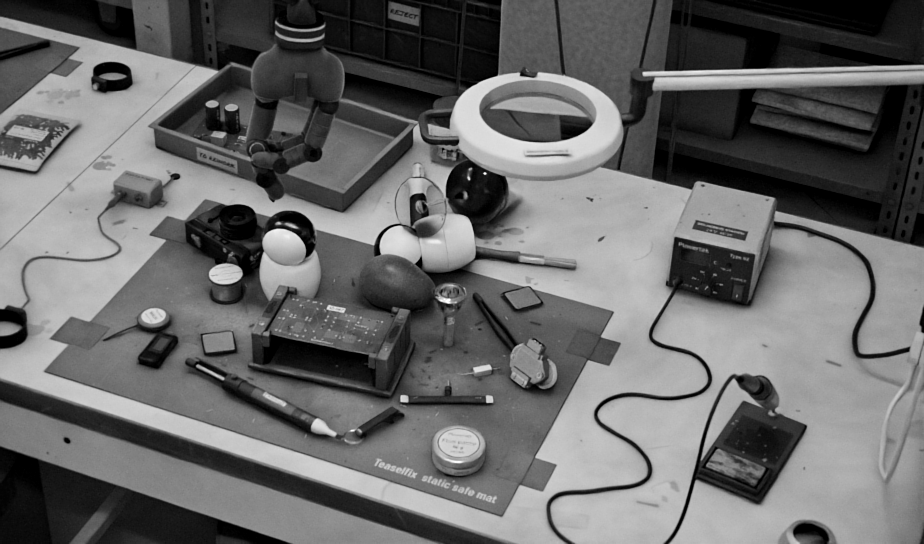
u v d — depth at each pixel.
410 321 2.098
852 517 1.920
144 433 2.004
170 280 2.216
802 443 2.014
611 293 2.229
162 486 2.067
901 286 2.263
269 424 2.005
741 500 1.935
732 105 3.731
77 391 2.042
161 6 3.970
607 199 2.400
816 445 2.012
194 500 2.059
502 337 2.135
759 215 2.222
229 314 2.164
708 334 2.169
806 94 3.735
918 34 3.482
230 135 2.481
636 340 2.155
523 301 2.198
